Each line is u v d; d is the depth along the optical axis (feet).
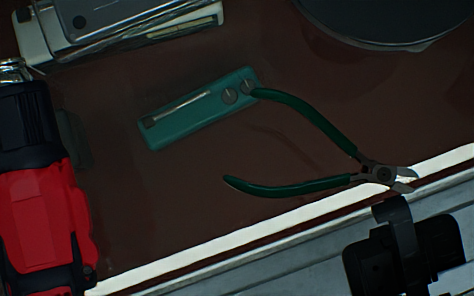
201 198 4.443
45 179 2.643
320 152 4.439
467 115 4.434
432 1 2.719
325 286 2.858
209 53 4.443
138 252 4.444
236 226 4.441
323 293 2.858
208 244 4.442
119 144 4.445
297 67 4.440
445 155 4.435
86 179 4.446
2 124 2.644
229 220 4.442
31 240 2.639
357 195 4.438
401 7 2.719
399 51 4.437
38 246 2.640
